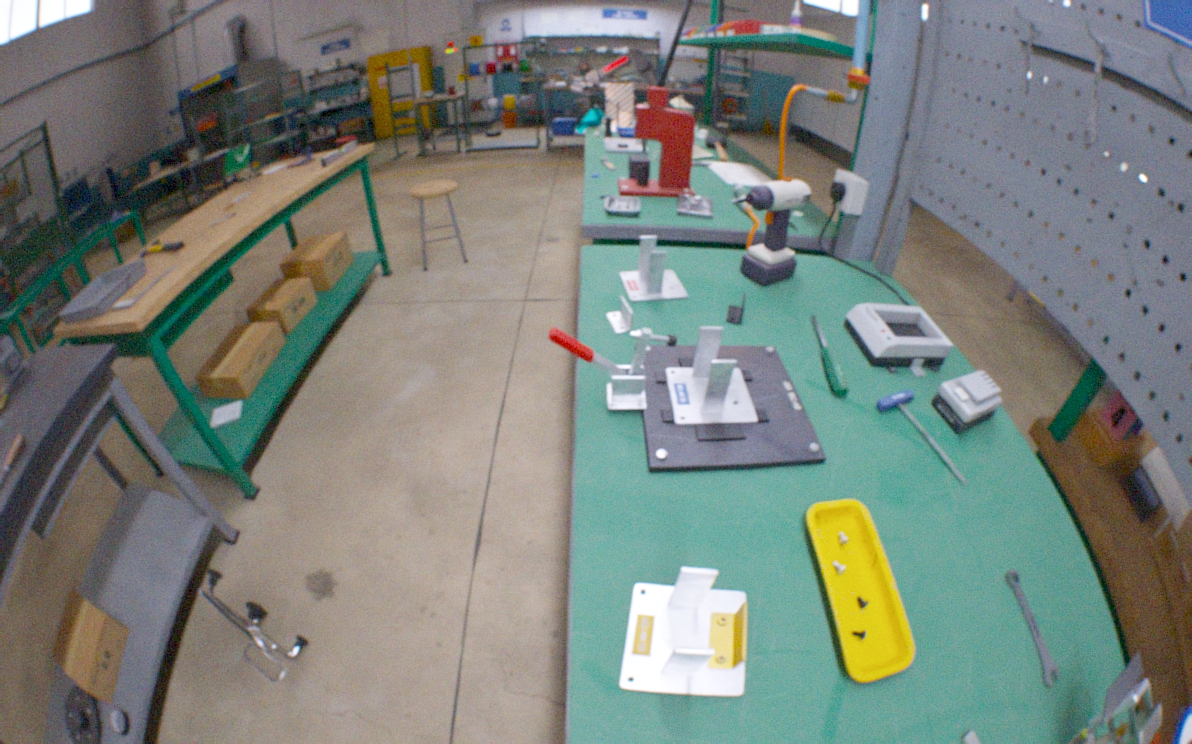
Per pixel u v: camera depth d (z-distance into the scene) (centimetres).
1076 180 31.2
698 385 56.5
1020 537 34.9
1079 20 18.0
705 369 56.7
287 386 159.9
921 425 51.7
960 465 45.4
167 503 105.5
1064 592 26.6
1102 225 28.0
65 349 66.6
